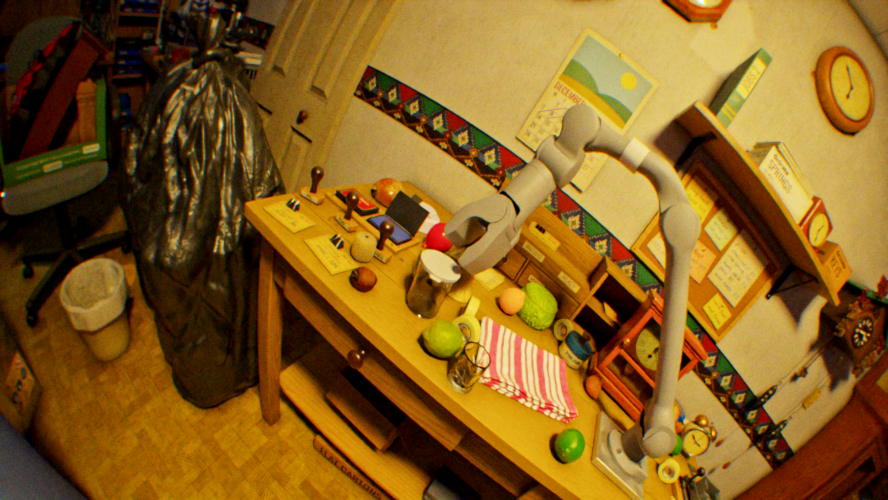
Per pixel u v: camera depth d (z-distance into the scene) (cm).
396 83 85.7
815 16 29.7
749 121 55.9
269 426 87.6
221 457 70.3
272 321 62.9
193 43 69.3
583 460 52.7
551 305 72.7
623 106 68.7
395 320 49.4
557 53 68.1
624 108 68.8
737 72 46.8
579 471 50.1
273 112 83.2
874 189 41.2
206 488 61.7
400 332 48.3
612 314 84.2
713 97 57.8
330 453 90.5
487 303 71.1
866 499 70.0
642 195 78.0
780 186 48.9
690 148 66.5
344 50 71.3
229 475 69.0
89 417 41.4
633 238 84.2
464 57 76.2
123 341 58.6
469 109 83.5
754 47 45.3
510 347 61.3
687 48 54.4
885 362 52.9
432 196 100.3
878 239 45.8
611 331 96.7
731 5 42.2
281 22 69.9
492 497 101.2
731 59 50.3
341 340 52.1
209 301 57.7
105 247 67.6
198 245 46.5
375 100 90.5
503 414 49.3
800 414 80.9
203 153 40.7
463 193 96.4
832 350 67.3
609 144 41.1
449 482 90.8
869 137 36.0
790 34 37.4
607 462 53.3
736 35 46.1
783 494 81.8
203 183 42.9
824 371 71.2
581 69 67.8
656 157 38.5
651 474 62.7
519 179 46.3
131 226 54.0
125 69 66.8
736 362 85.7
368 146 99.2
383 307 49.8
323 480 88.5
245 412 84.5
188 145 37.7
